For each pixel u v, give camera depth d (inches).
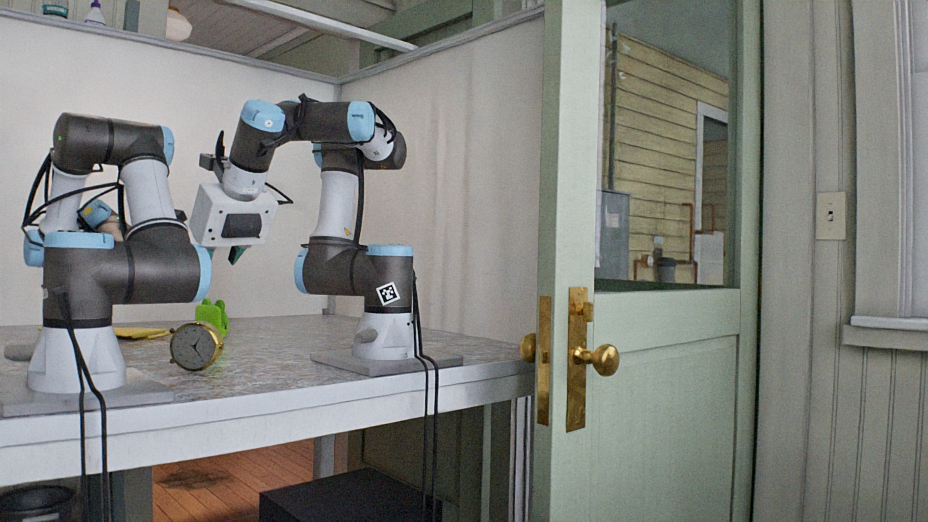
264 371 42.25
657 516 49.94
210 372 41.35
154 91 68.85
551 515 40.40
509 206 60.23
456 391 46.03
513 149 60.07
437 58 69.15
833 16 59.05
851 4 57.77
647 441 48.72
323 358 45.60
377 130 44.63
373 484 59.85
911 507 52.56
